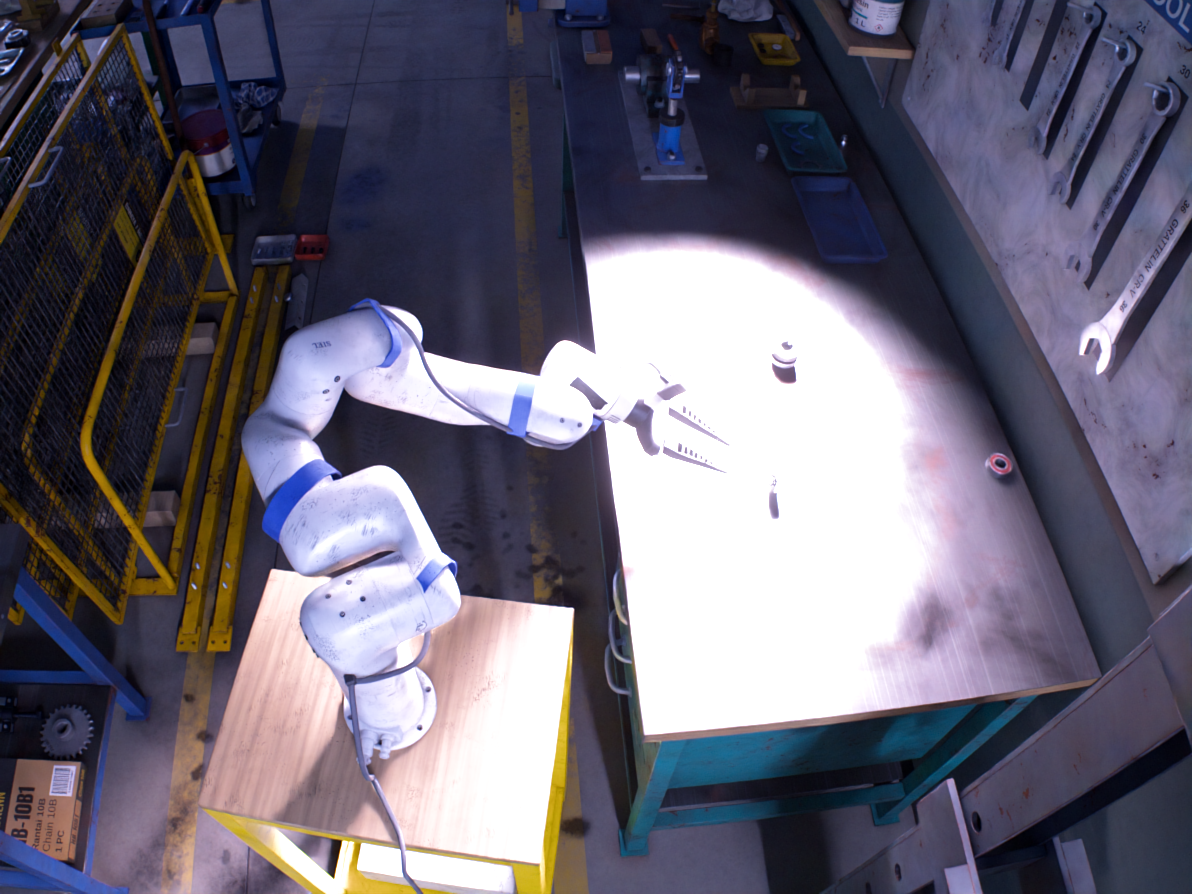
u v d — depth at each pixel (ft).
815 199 6.362
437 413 3.894
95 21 8.279
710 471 4.812
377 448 8.460
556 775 5.924
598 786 6.586
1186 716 1.932
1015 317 4.947
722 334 5.457
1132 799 3.856
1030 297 4.672
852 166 6.674
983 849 3.040
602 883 6.129
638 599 4.317
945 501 4.754
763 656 4.154
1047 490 4.697
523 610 4.160
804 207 6.144
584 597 7.592
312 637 2.988
